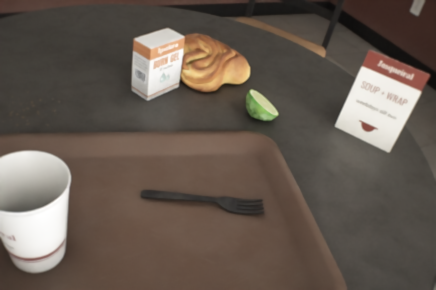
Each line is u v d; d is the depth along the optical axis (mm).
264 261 476
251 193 558
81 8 925
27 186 418
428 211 589
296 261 483
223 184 562
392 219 565
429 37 2563
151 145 585
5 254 427
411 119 2262
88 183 524
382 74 658
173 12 986
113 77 727
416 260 514
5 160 389
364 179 622
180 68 713
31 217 350
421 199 607
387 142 683
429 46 2574
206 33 925
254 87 777
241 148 620
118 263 443
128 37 852
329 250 479
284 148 649
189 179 559
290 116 722
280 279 460
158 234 481
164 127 641
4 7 2227
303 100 770
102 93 684
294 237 507
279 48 926
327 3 3278
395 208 583
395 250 522
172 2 2675
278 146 651
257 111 665
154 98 697
